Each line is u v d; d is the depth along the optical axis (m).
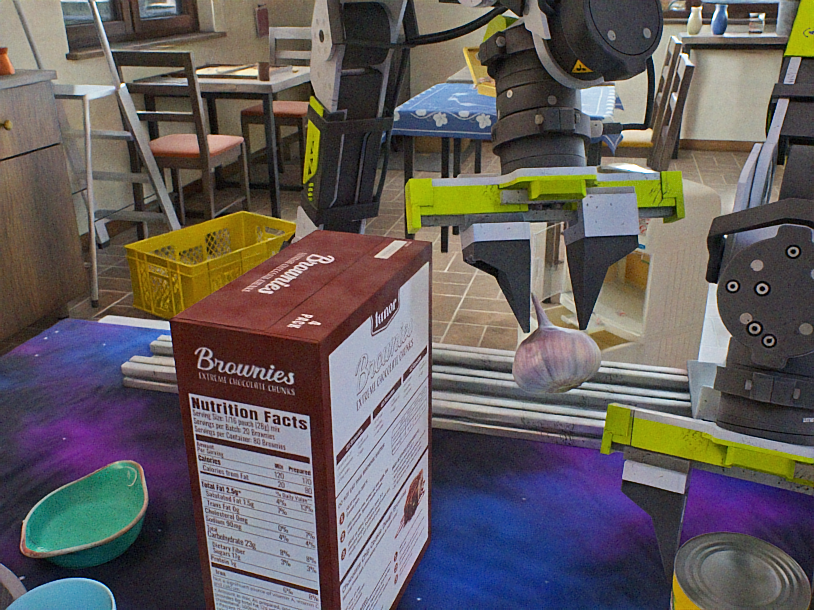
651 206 0.536
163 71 4.295
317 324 0.463
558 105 0.512
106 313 3.067
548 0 0.472
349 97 0.770
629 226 0.521
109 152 3.897
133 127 3.299
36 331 2.918
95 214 3.649
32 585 0.670
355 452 0.512
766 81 5.463
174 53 3.357
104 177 3.490
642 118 5.752
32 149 2.665
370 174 0.838
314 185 0.828
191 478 0.513
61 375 1.022
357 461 0.517
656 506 0.496
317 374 0.447
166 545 0.714
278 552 0.509
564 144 0.512
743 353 0.475
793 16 5.004
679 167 5.242
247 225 3.451
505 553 0.699
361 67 0.802
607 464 0.824
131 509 0.745
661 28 0.478
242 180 3.965
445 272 3.449
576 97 0.522
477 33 5.815
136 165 3.648
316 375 0.448
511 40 0.516
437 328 2.904
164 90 3.452
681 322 2.454
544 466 0.822
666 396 0.894
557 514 0.749
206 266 2.859
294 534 0.499
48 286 2.799
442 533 0.725
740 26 5.378
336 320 0.468
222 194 4.722
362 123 0.787
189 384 0.484
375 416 0.538
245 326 0.460
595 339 2.703
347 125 0.780
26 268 2.685
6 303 2.610
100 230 3.758
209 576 0.541
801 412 0.460
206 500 0.515
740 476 0.488
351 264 0.559
